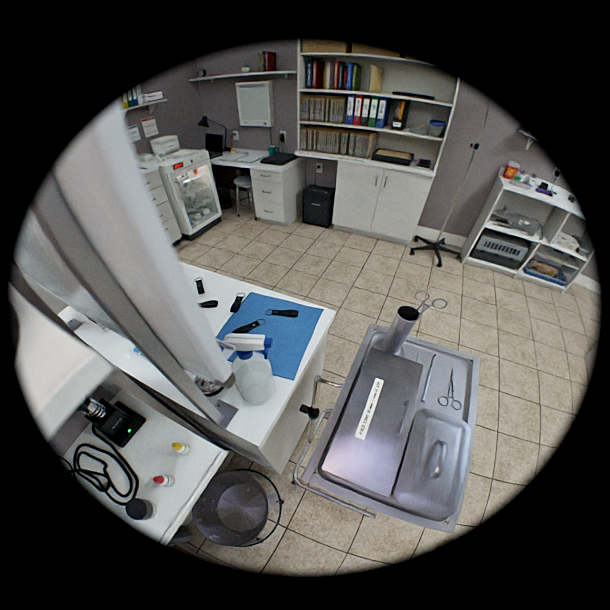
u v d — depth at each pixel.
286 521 1.093
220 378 0.335
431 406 0.606
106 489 0.360
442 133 2.057
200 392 0.458
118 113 0.109
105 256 0.210
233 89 2.467
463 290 2.260
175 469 0.408
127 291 0.249
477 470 1.231
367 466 0.446
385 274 2.405
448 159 2.206
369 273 2.414
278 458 0.952
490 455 1.282
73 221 0.181
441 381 0.654
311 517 1.107
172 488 0.386
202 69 2.264
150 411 0.481
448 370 0.677
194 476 0.402
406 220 2.499
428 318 2.017
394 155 2.179
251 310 0.846
